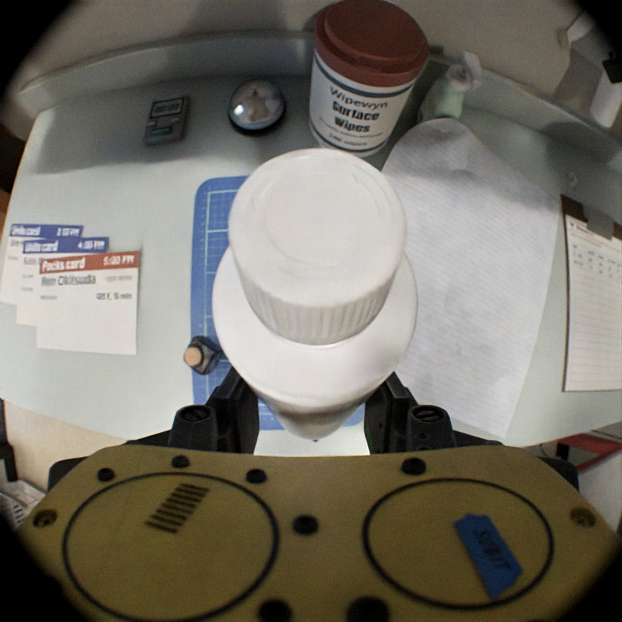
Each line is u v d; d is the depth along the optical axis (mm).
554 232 469
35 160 404
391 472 54
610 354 457
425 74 424
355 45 264
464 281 443
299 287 51
